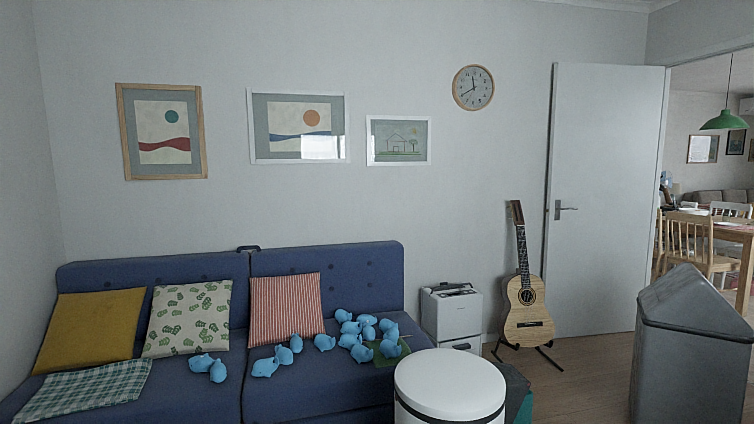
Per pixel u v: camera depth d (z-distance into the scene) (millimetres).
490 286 2703
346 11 2190
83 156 1958
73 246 2003
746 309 3139
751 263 3077
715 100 6339
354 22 2210
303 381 1574
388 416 1655
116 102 1962
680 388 1643
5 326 1557
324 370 1654
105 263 1924
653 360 1683
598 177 2649
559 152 2571
